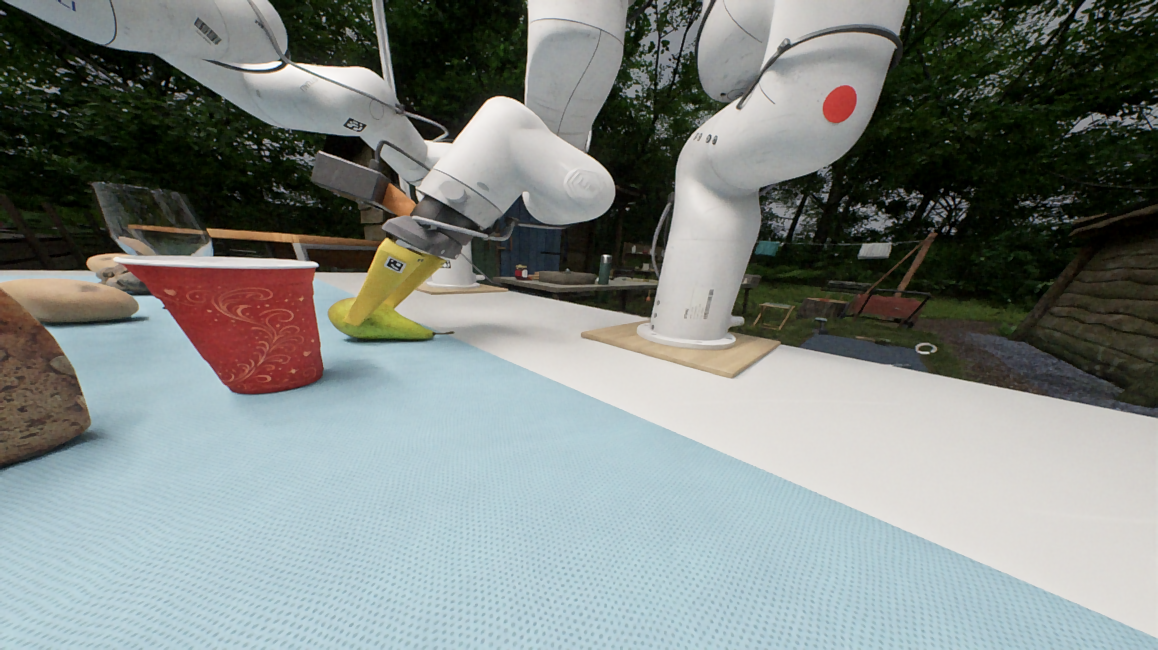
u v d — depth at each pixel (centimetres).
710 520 12.7
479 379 25.1
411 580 9.7
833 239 2571.3
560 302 69.3
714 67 27.4
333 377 23.6
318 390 21.4
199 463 14.0
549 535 11.6
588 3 23.9
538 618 8.9
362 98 38.4
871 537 12.4
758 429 20.3
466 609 9.0
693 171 31.6
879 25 19.5
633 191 455.5
